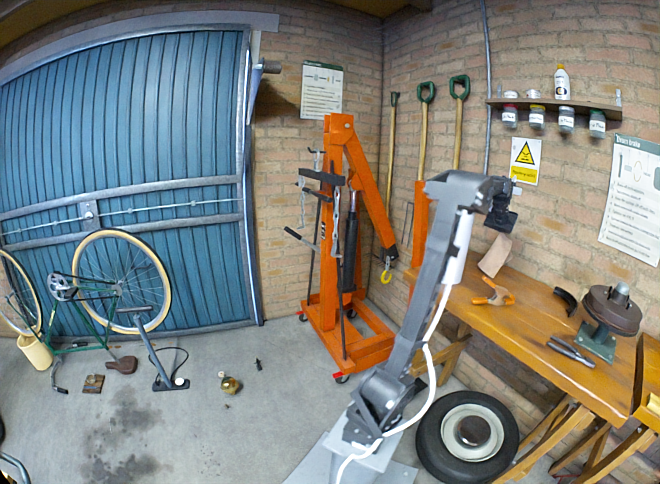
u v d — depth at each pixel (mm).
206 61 1089
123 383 957
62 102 687
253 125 1370
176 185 1232
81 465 332
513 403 872
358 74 1543
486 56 839
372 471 381
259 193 1527
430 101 1275
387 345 1420
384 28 1467
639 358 265
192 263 1440
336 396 1198
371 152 1793
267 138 1438
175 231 1328
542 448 336
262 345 1561
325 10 1263
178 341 1450
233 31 1081
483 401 942
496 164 975
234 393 1133
